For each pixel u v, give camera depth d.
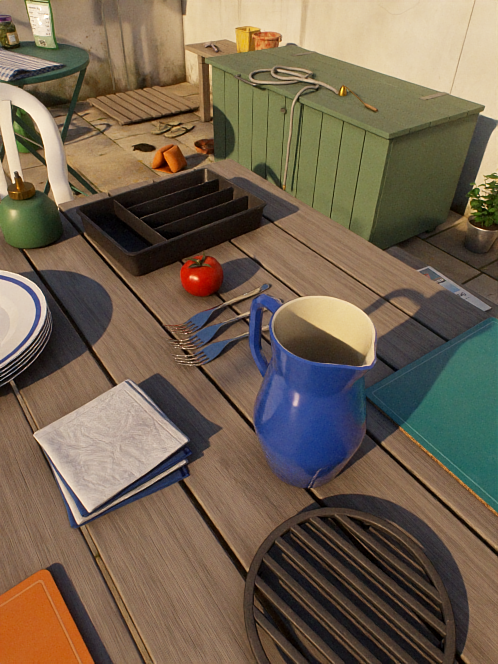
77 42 3.544
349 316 0.466
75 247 0.876
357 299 0.779
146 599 0.444
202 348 0.689
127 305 0.757
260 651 0.400
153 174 2.823
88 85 3.744
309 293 0.788
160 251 0.808
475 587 0.458
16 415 0.596
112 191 1.040
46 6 1.960
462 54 2.221
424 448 0.566
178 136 3.257
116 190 1.043
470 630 0.431
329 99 2.033
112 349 0.684
